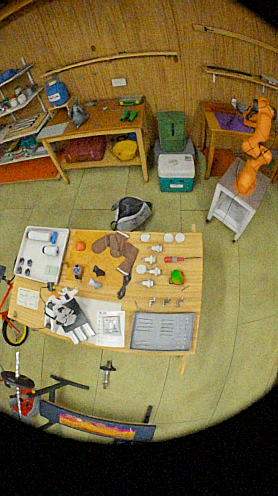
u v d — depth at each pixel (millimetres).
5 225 2368
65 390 1109
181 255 1022
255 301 1306
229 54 1207
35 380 1171
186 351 721
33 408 810
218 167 2109
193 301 870
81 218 2188
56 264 1123
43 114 2132
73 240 1195
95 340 841
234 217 1572
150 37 1289
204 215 1921
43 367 1284
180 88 1779
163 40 1295
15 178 2729
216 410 670
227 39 1043
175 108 2025
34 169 2730
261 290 1343
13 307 997
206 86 1668
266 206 1792
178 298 897
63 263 1124
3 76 1272
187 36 1183
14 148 2469
